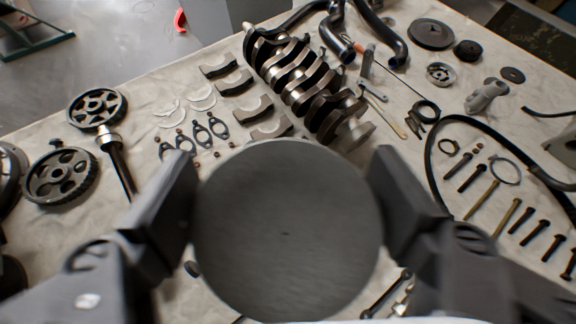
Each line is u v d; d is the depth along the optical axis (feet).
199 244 0.276
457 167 1.560
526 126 1.784
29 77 5.183
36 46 5.500
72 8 6.395
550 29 2.530
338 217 0.273
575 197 1.523
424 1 2.546
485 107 1.862
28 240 1.312
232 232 0.283
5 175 1.400
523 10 2.627
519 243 1.369
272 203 0.276
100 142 1.465
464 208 1.468
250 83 1.901
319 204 0.273
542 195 1.523
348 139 1.364
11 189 1.404
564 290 0.164
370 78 1.933
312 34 2.231
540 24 2.573
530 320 0.166
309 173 0.265
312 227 0.276
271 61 1.619
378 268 1.294
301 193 0.273
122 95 1.746
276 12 3.442
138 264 0.188
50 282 0.171
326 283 0.279
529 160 1.582
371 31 2.277
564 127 1.789
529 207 1.451
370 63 1.811
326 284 0.279
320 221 0.275
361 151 1.641
